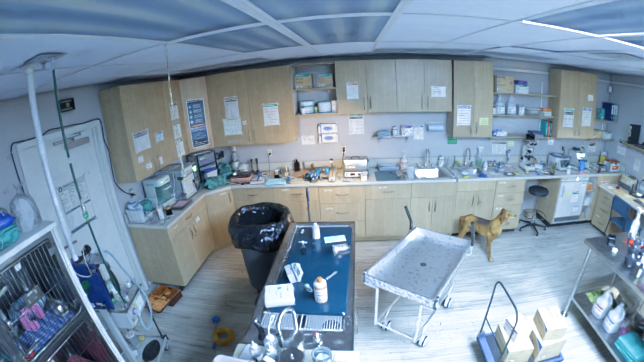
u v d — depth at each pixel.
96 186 2.653
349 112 3.886
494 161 4.006
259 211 3.292
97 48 1.073
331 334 1.548
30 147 1.768
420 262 2.474
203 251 3.762
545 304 2.473
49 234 1.333
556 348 1.683
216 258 3.977
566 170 3.683
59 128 2.067
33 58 0.826
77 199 2.369
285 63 4.060
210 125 4.119
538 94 3.629
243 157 4.596
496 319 2.468
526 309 2.486
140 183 3.339
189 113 3.878
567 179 3.539
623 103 3.210
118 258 2.915
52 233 1.357
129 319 1.853
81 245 2.372
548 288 2.683
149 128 3.083
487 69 3.474
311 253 2.322
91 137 2.574
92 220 2.564
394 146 4.304
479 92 3.593
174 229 3.124
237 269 3.719
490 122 3.706
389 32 1.863
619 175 3.349
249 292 3.272
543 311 1.859
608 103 3.429
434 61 3.538
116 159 2.805
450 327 2.502
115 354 1.714
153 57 1.796
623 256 1.660
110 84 2.732
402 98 3.750
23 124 1.655
